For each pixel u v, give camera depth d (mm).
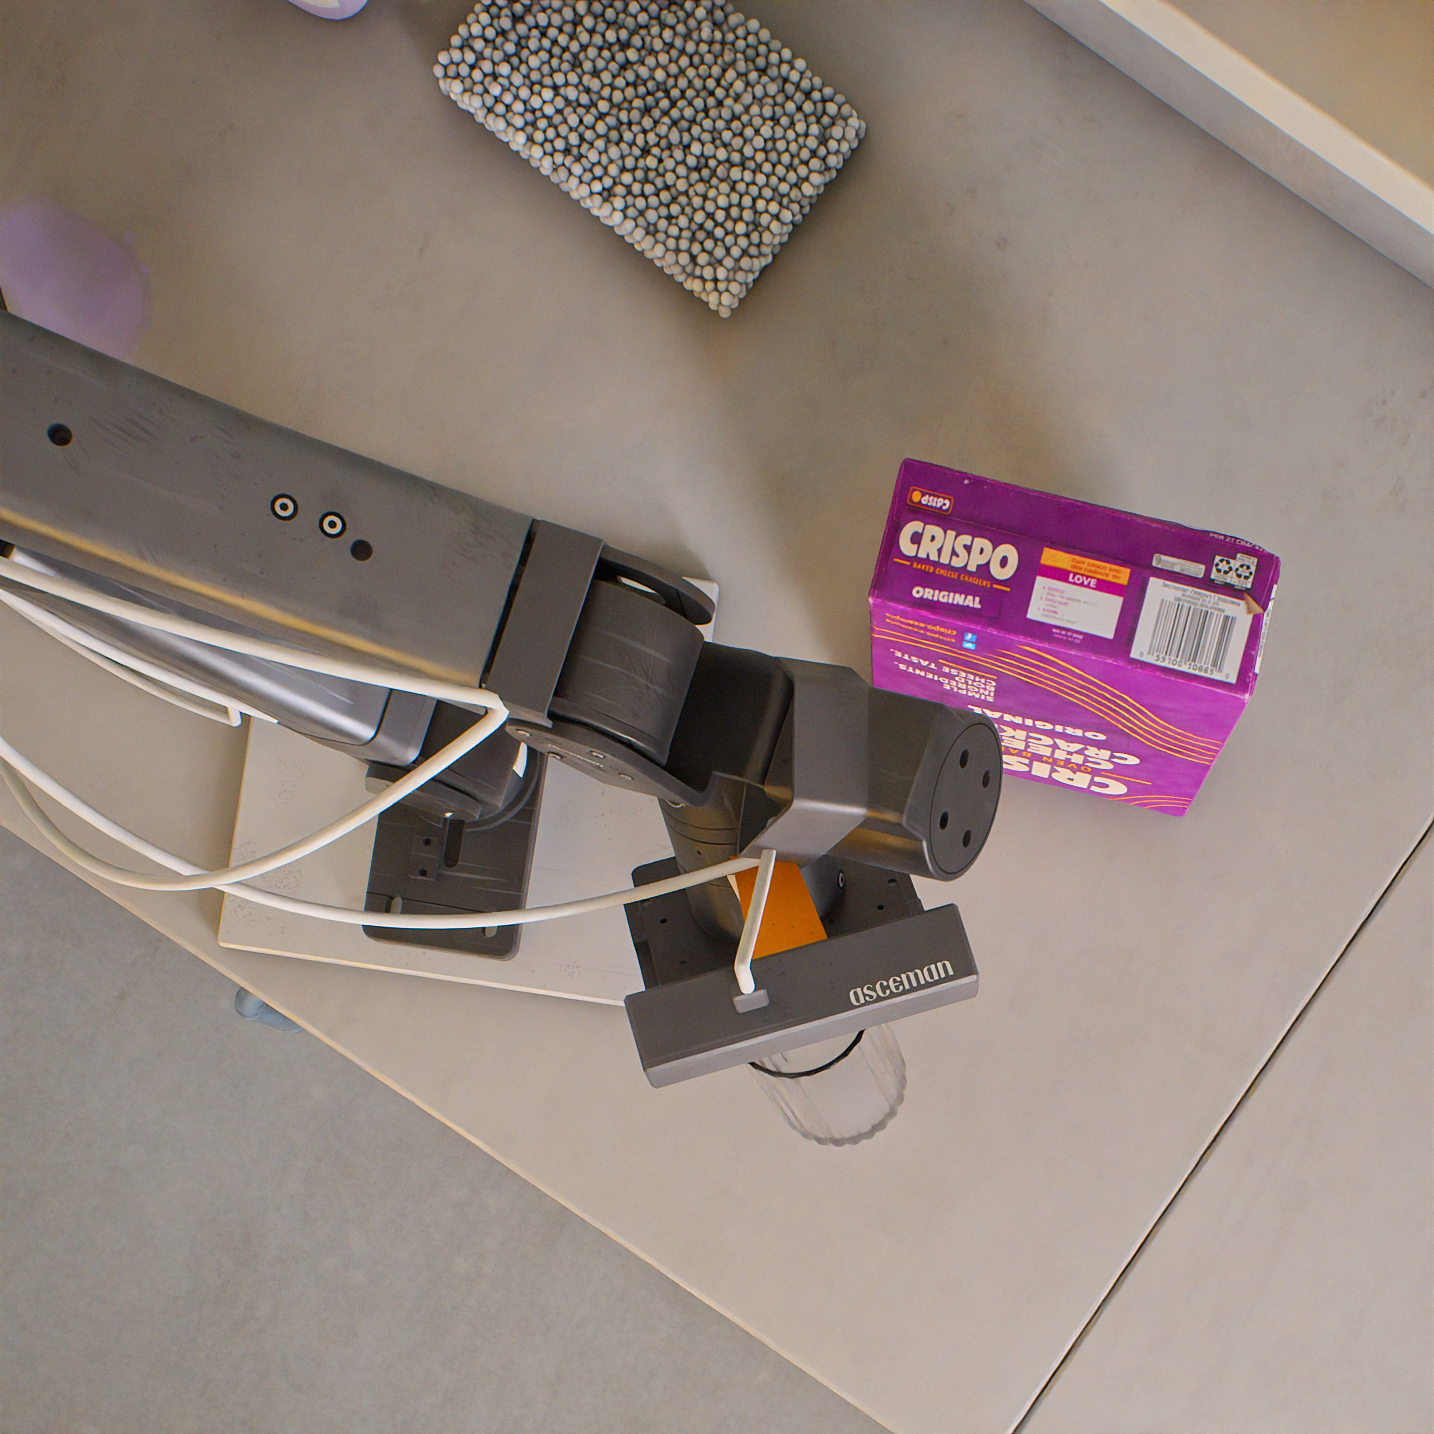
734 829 806
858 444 1110
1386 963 1100
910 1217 1093
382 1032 1096
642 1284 1997
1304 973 1099
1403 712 1105
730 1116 1095
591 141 1090
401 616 702
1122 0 596
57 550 705
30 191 1113
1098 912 1100
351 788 1091
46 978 2006
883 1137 1095
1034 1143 1095
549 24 1108
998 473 1109
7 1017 2005
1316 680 1106
